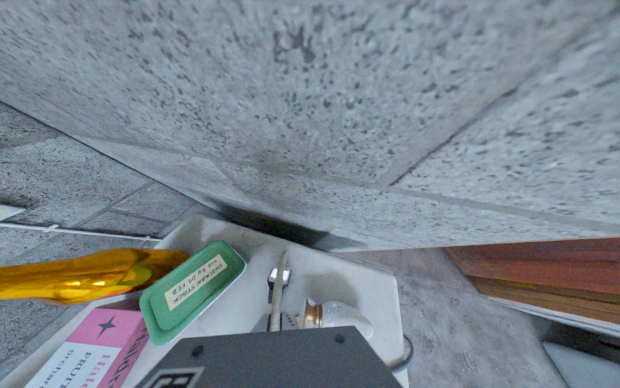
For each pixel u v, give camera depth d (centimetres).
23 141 24.7
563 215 9.7
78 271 16.0
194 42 6.8
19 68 12.8
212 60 7.3
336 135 9.2
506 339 66.5
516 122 5.8
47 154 27.0
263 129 10.6
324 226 33.8
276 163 14.5
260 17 5.4
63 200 30.4
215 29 6.1
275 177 17.5
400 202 14.2
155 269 22.8
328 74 6.3
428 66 5.2
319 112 8.1
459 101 5.9
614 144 5.6
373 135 8.4
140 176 41.4
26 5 7.5
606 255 45.6
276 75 7.0
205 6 5.5
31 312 31.2
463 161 8.1
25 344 32.0
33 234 28.4
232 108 9.7
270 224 60.1
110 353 18.1
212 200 48.8
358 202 17.0
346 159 10.9
